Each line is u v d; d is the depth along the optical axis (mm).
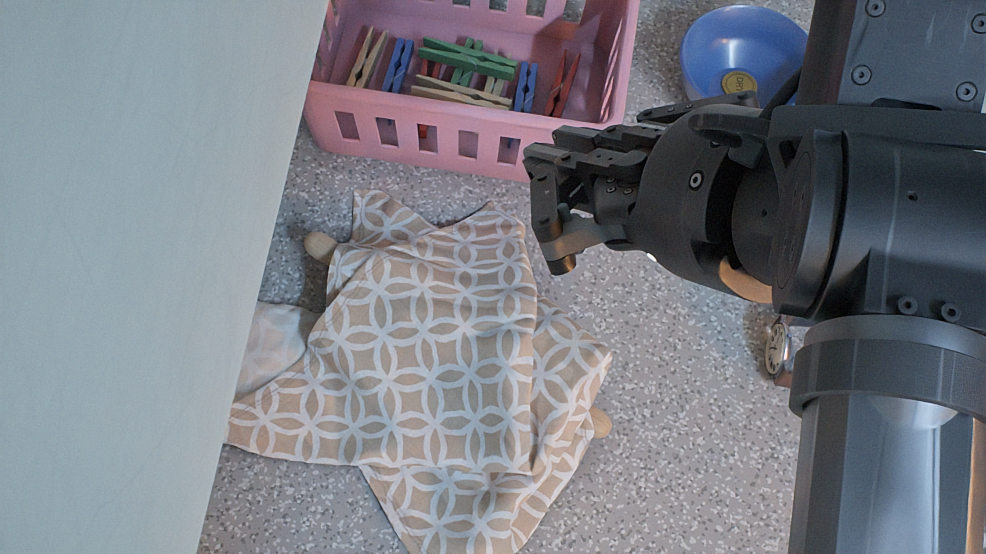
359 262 860
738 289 515
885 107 444
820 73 461
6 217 136
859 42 431
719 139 478
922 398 359
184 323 212
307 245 883
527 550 812
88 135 157
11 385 143
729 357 879
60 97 146
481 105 942
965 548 355
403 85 975
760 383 870
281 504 823
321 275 901
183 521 229
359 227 916
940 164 383
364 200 928
